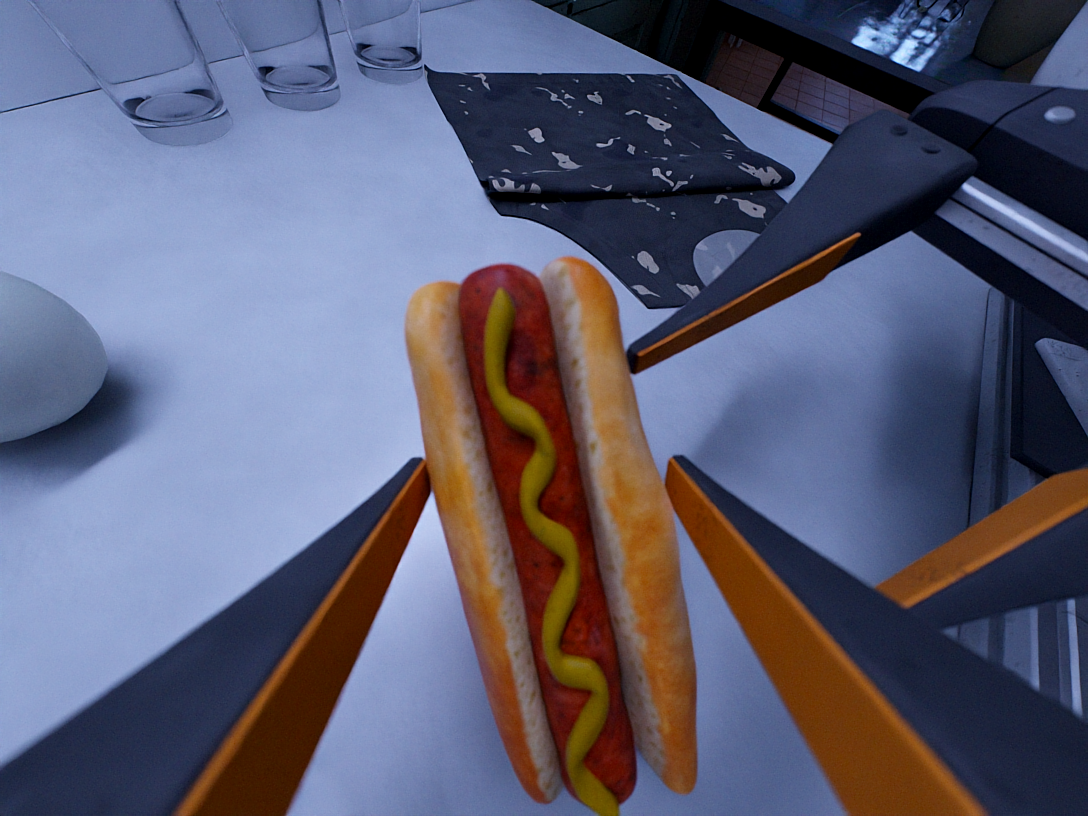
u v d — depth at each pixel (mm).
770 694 164
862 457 233
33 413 143
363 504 77
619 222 309
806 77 2823
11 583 146
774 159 406
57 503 160
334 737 138
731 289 102
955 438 251
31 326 137
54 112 277
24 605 143
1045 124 96
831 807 149
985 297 337
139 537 159
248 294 225
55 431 174
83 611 145
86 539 156
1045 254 100
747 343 266
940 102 108
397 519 79
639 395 231
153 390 189
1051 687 154
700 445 220
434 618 160
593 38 497
